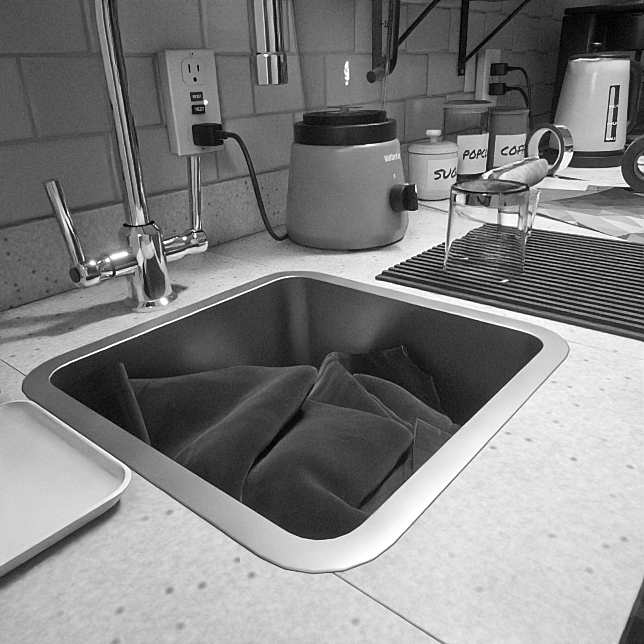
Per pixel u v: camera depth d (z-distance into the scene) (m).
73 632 0.239
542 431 0.356
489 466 0.327
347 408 0.483
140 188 0.530
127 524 0.295
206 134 0.668
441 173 0.956
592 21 1.311
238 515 0.296
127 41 0.618
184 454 0.431
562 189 1.002
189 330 0.553
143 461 0.340
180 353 0.551
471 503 0.300
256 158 0.800
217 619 0.242
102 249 0.641
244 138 0.775
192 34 0.677
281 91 0.807
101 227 0.634
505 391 0.398
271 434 0.421
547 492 0.306
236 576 0.262
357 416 0.466
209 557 0.273
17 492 0.315
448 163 0.953
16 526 0.291
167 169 0.694
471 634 0.231
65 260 0.611
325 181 0.692
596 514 0.290
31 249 0.581
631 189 0.997
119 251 0.535
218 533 0.287
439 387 0.567
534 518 0.289
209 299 0.581
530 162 0.991
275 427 0.425
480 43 1.120
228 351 0.600
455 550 0.272
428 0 1.024
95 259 0.521
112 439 0.362
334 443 0.427
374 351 0.607
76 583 0.262
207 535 0.286
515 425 0.363
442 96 1.140
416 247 0.727
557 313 0.511
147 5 0.626
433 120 1.133
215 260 0.707
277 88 0.800
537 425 0.362
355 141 0.678
